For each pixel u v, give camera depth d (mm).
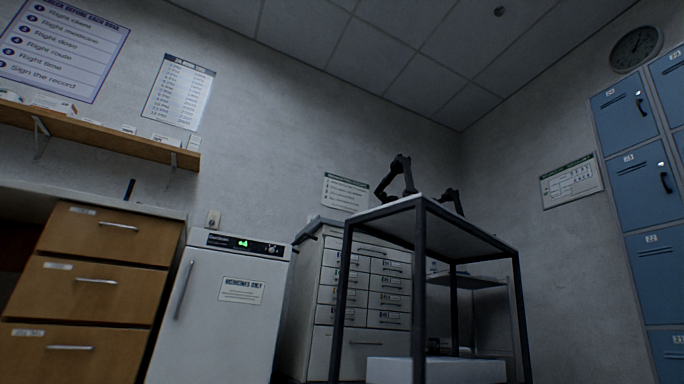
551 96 2714
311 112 2759
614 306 1939
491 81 2979
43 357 1131
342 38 2624
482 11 2362
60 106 1731
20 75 1818
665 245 1417
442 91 3124
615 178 1668
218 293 1465
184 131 2179
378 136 3068
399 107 3344
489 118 3345
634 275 1493
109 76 2049
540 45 2604
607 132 1761
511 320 2444
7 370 1081
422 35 2567
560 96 2635
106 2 2179
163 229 1434
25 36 1887
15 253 1571
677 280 1353
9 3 1898
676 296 1344
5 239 1569
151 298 1336
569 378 2067
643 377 1739
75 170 1814
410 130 3321
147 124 2076
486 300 2814
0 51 1806
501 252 1989
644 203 1526
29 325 1138
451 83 3024
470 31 2516
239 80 2505
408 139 3265
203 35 2467
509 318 2566
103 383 1187
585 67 2494
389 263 1987
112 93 2028
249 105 2483
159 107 2143
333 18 2465
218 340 1410
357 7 2372
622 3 2262
